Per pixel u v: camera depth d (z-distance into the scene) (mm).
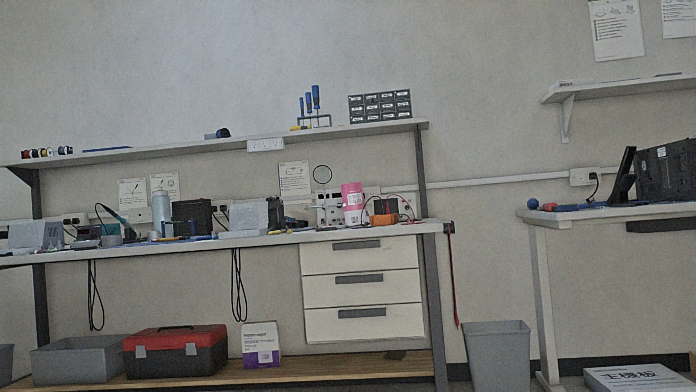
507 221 2373
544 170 2356
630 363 2293
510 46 2384
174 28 2598
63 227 2493
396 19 2454
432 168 2421
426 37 2435
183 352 2235
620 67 2321
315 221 2488
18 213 2692
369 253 1781
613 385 1999
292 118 2512
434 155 2421
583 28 2344
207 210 2352
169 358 2244
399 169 2441
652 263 2290
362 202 2057
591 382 2139
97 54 2649
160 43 2606
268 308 2511
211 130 2564
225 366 2360
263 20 2539
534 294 2235
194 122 2576
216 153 2558
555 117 2353
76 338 2544
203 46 2576
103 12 2649
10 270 2692
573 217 1668
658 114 2297
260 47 2538
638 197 2116
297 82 2511
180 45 2592
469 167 2399
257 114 2535
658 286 2285
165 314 2579
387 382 2429
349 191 2040
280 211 2267
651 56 2305
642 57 2309
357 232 1758
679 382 1974
